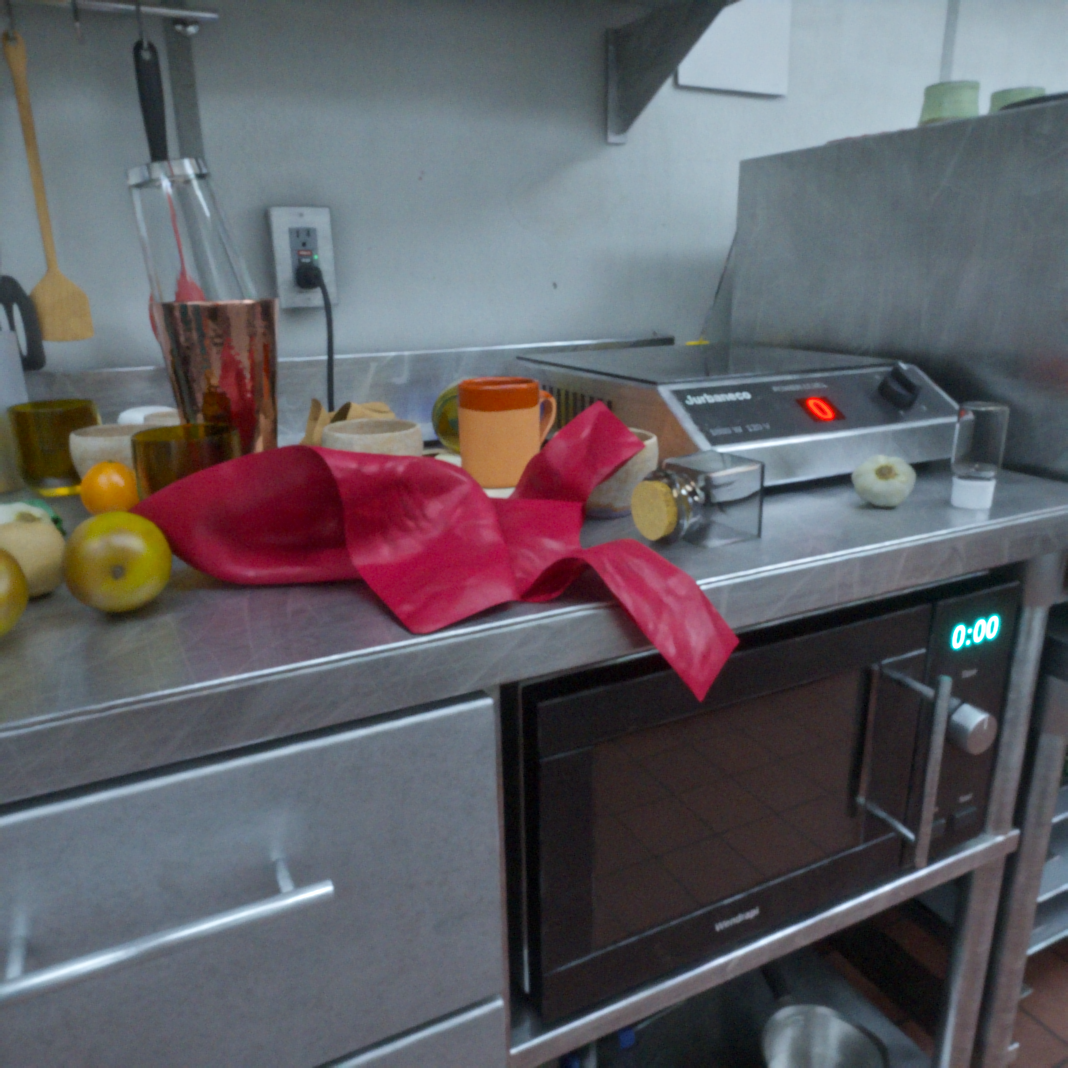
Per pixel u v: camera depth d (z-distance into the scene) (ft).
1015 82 4.924
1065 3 4.936
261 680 1.457
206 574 1.932
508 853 2.156
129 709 1.371
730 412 2.480
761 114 4.239
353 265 3.565
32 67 2.927
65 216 3.079
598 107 3.857
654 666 2.003
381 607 1.721
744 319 3.926
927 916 3.807
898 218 3.096
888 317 3.198
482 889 1.786
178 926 1.391
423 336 3.775
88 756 1.361
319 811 1.569
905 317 3.130
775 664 2.135
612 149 3.939
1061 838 3.882
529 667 1.692
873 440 2.591
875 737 2.387
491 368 3.883
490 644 1.638
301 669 1.486
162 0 3.037
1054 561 2.541
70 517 2.419
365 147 3.466
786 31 4.152
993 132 2.727
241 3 3.148
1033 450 2.759
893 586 2.111
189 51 3.113
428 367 3.751
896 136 3.054
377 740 1.584
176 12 2.943
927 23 4.541
